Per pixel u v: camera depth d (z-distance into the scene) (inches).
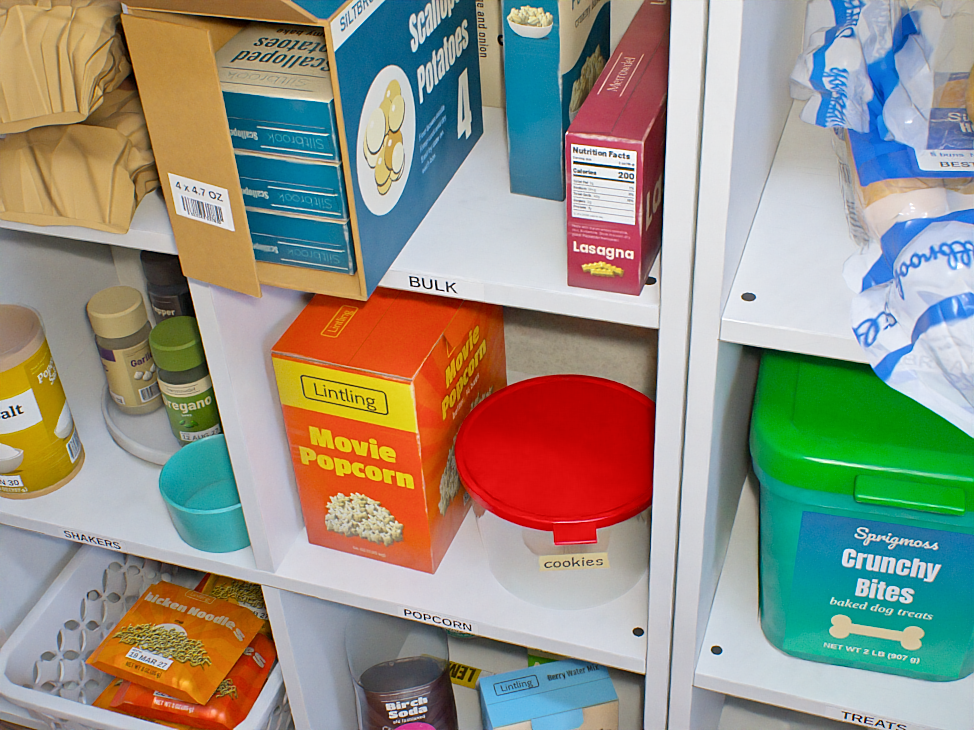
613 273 27.32
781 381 30.91
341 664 44.06
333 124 25.81
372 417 34.10
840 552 30.81
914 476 28.33
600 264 27.29
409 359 33.35
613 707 40.65
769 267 28.18
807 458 28.88
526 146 30.14
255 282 27.77
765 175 30.78
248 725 40.98
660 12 29.98
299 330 34.62
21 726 48.92
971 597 30.70
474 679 48.28
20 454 39.65
